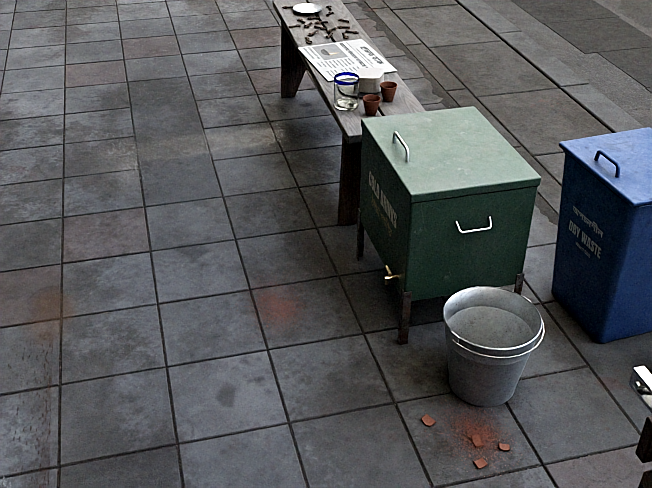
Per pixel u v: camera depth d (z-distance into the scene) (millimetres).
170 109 3774
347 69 3066
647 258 2269
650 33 4629
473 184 2185
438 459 2084
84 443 2121
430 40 4523
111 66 4190
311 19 3523
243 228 2957
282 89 3855
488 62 4267
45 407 2226
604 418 2205
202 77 4080
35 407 2226
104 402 2241
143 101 3843
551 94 3939
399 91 2918
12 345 2431
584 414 2216
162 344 2446
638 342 2460
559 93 3949
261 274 2728
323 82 2981
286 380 2316
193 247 2856
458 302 2270
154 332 2484
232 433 2157
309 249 2850
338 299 2621
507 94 3936
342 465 2068
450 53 4367
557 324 2533
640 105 3838
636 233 2188
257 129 3612
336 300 2617
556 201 3126
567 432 2163
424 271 2305
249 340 2456
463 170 2247
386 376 2333
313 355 2403
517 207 2261
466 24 4739
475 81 4063
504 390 2199
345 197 2904
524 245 2347
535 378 2331
